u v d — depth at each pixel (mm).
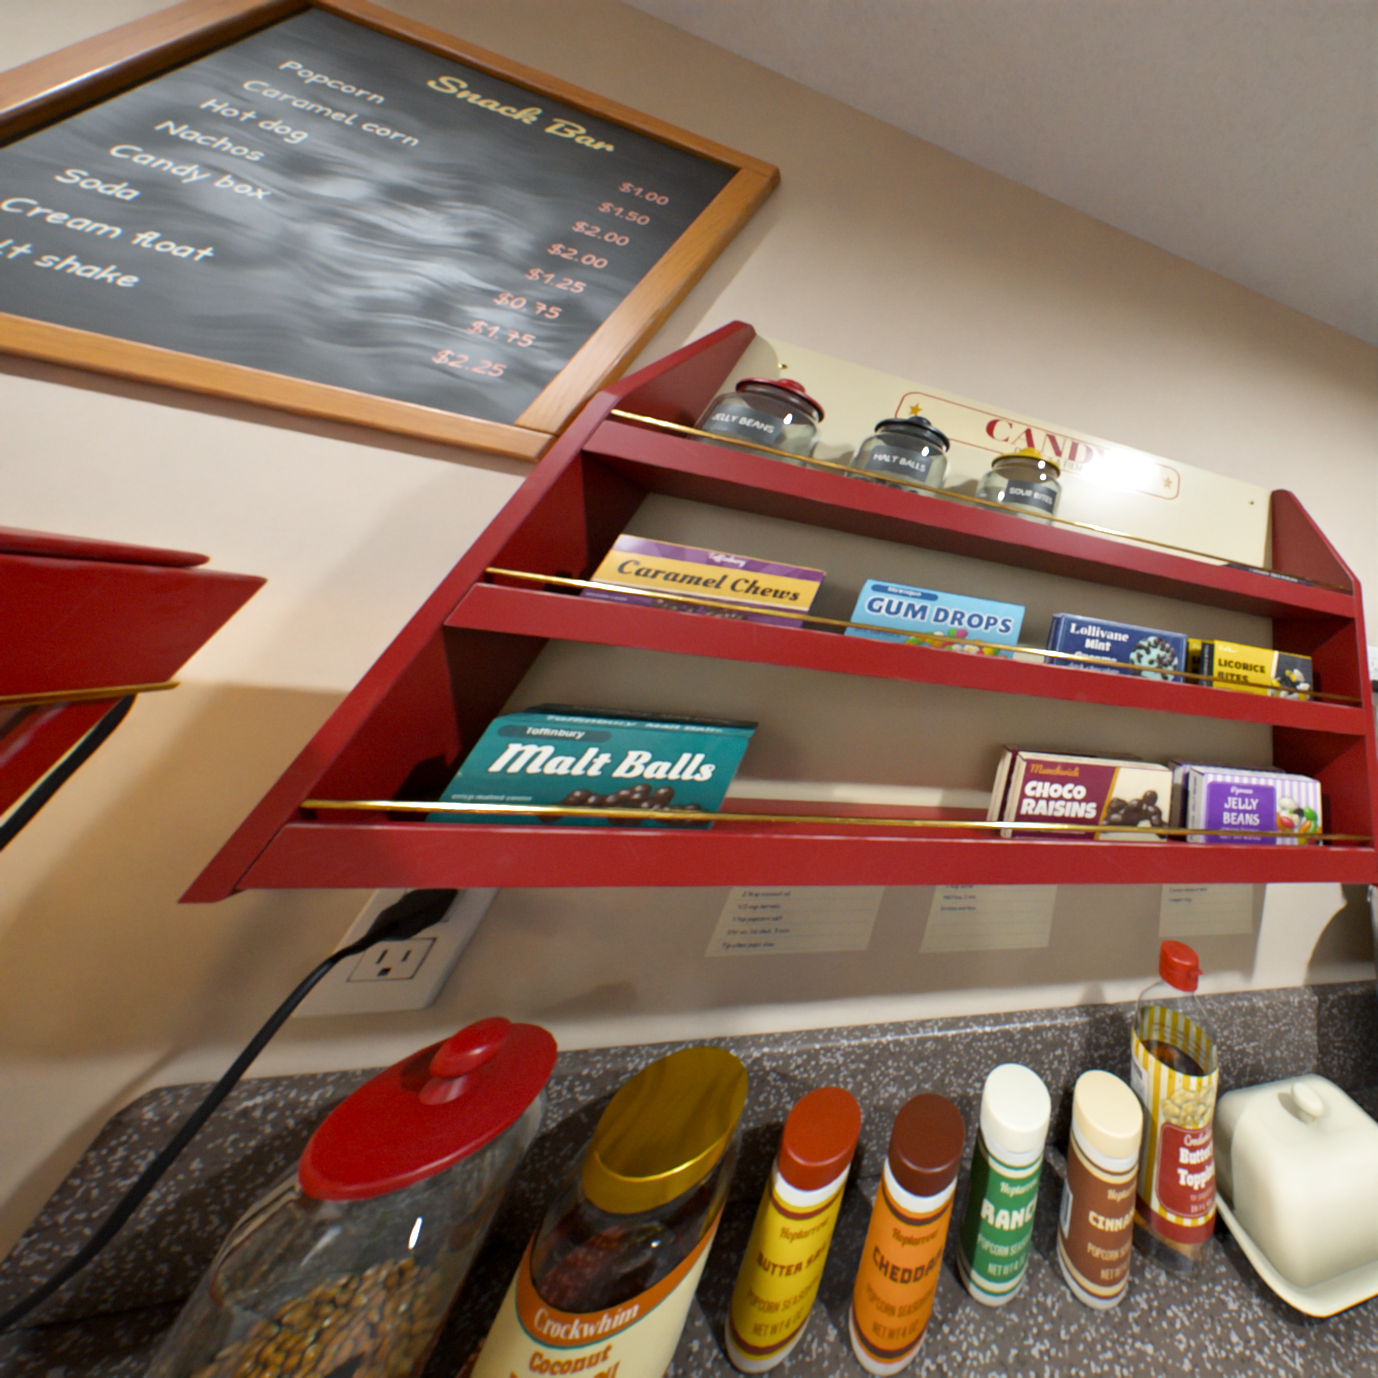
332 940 289
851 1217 298
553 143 504
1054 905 433
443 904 299
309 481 356
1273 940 494
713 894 356
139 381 342
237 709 306
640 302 467
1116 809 387
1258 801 436
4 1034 244
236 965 274
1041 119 681
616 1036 315
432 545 368
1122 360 719
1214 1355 262
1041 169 752
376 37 476
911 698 442
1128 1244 287
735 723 350
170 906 273
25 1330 213
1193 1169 314
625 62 587
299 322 376
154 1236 230
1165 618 573
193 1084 255
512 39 543
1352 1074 456
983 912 411
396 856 230
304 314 379
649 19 624
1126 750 498
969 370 610
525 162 486
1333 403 883
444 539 371
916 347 593
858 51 633
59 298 334
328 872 222
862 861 294
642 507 418
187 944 271
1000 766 411
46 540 204
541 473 305
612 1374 201
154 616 233
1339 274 859
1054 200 796
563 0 586
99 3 413
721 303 521
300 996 233
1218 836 412
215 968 272
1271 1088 389
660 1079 271
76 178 359
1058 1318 267
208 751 297
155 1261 228
